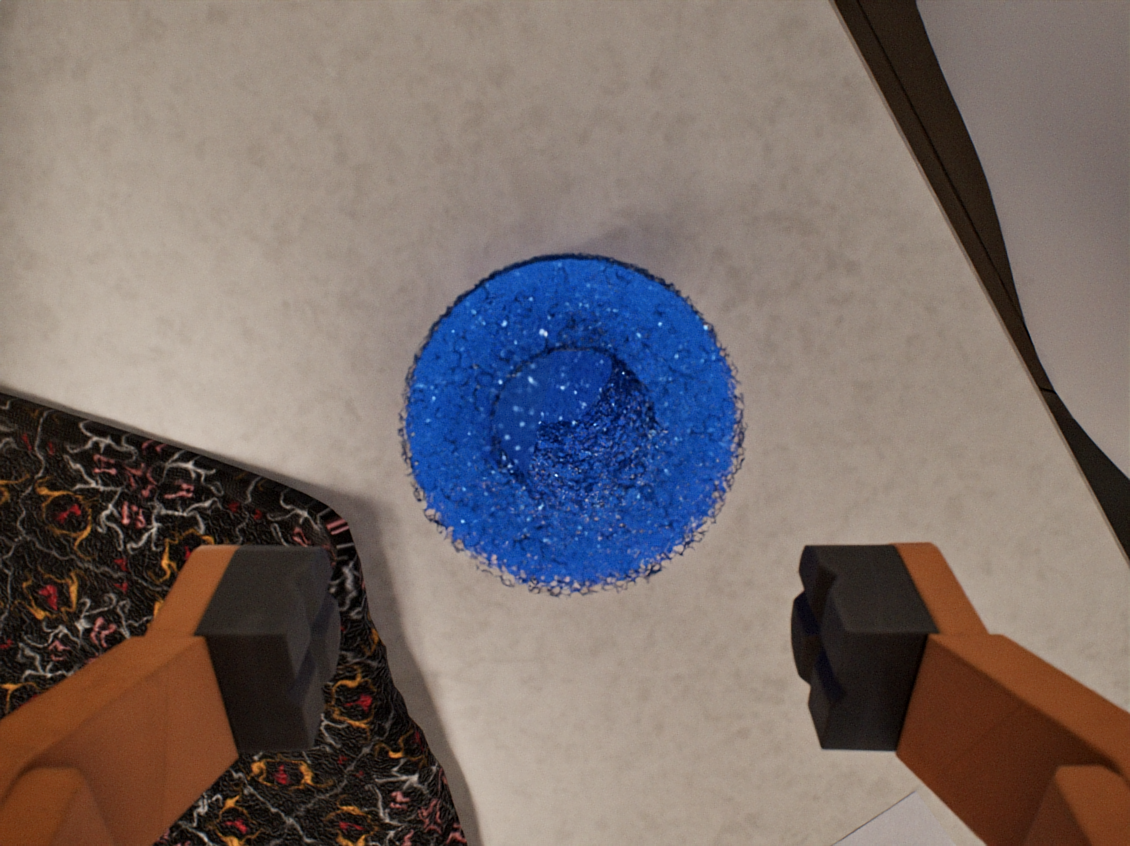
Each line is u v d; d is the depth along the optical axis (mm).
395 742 198
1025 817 85
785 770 217
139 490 197
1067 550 207
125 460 196
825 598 100
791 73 187
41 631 203
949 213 523
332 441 200
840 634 92
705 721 214
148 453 196
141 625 203
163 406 198
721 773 217
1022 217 184
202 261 192
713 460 115
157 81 185
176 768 92
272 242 192
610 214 191
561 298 117
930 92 466
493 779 216
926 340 198
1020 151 175
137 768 87
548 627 209
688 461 116
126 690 84
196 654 90
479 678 211
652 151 189
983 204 481
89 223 190
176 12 183
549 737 214
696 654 211
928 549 101
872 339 197
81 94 185
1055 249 176
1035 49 155
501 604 208
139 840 90
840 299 196
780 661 211
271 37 184
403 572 206
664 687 212
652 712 213
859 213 192
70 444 195
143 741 87
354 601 189
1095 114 149
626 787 217
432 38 184
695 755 216
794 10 184
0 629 203
